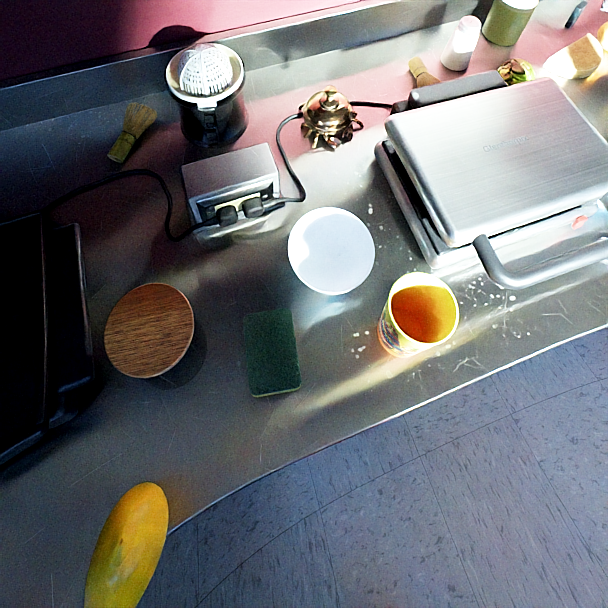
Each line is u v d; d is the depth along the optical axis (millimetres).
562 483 1257
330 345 602
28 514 511
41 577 492
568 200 602
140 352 480
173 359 477
